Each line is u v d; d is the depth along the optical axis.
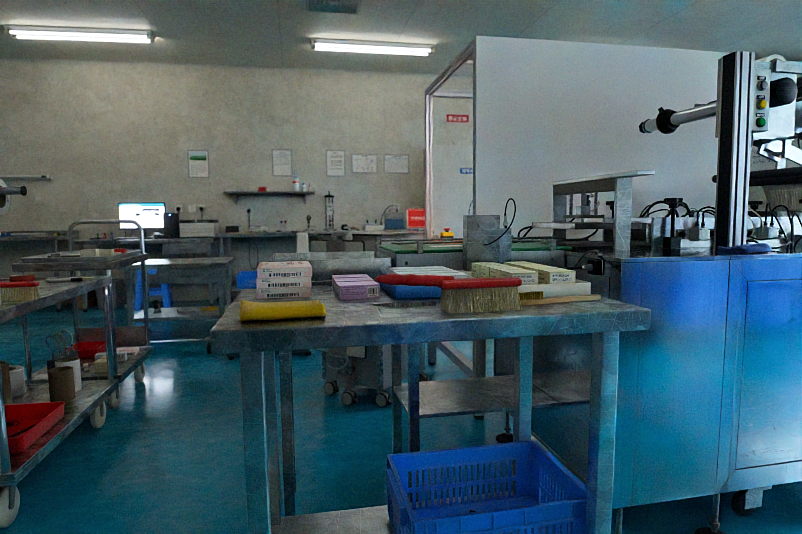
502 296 0.980
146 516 1.657
